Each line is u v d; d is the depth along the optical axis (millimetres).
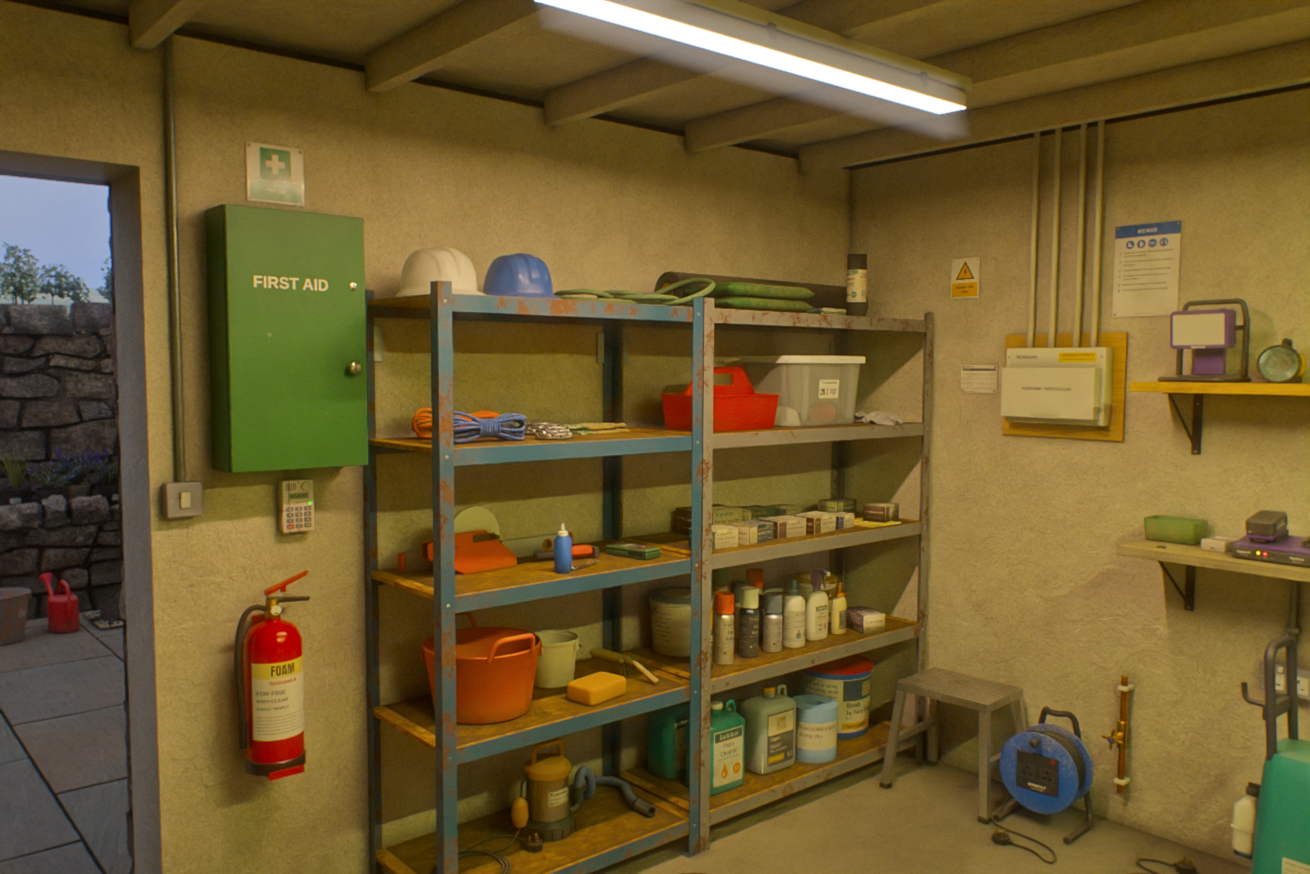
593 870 2982
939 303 3936
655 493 3641
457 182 3060
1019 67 2653
